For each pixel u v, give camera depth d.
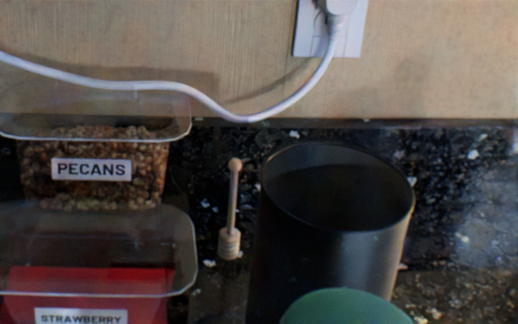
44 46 0.687
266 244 0.438
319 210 0.509
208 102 0.645
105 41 0.687
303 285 0.419
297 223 0.409
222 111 0.650
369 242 0.401
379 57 0.701
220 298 0.605
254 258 0.460
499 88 0.719
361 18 0.678
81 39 0.685
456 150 0.719
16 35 0.682
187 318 0.581
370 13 0.683
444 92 0.718
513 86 0.718
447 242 0.682
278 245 0.425
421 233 0.695
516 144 0.719
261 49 0.694
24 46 0.686
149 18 0.679
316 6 0.673
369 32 0.691
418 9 0.683
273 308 0.441
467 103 0.724
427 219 0.717
